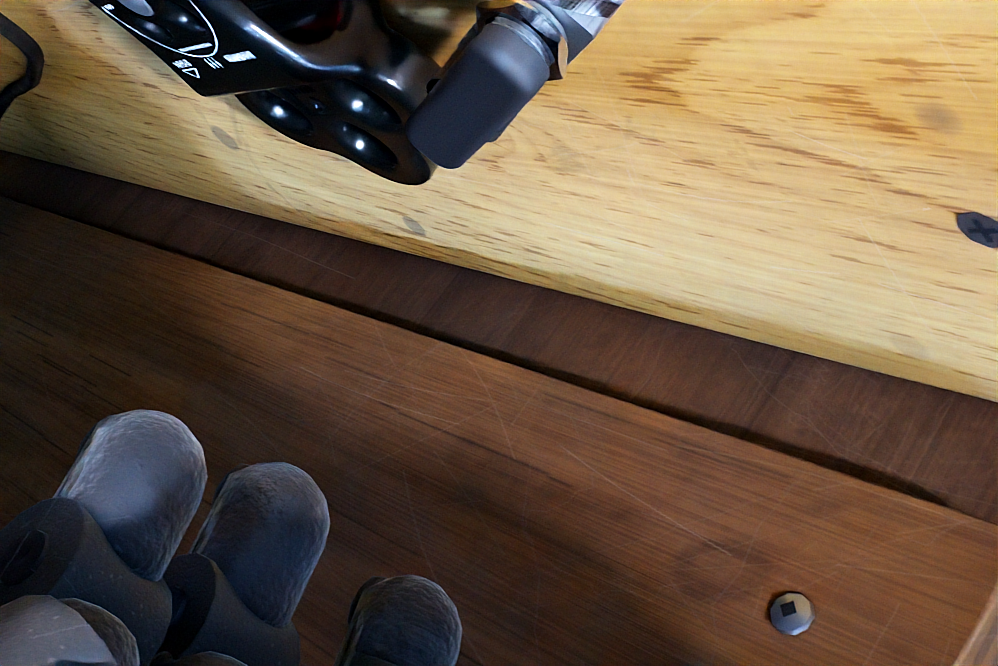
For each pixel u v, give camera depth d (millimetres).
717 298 302
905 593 229
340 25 286
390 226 401
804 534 248
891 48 203
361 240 429
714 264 290
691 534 262
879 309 261
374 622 170
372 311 405
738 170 256
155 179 532
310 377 370
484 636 272
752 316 297
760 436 291
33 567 138
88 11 427
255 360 391
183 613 157
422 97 287
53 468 409
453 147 188
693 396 310
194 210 519
